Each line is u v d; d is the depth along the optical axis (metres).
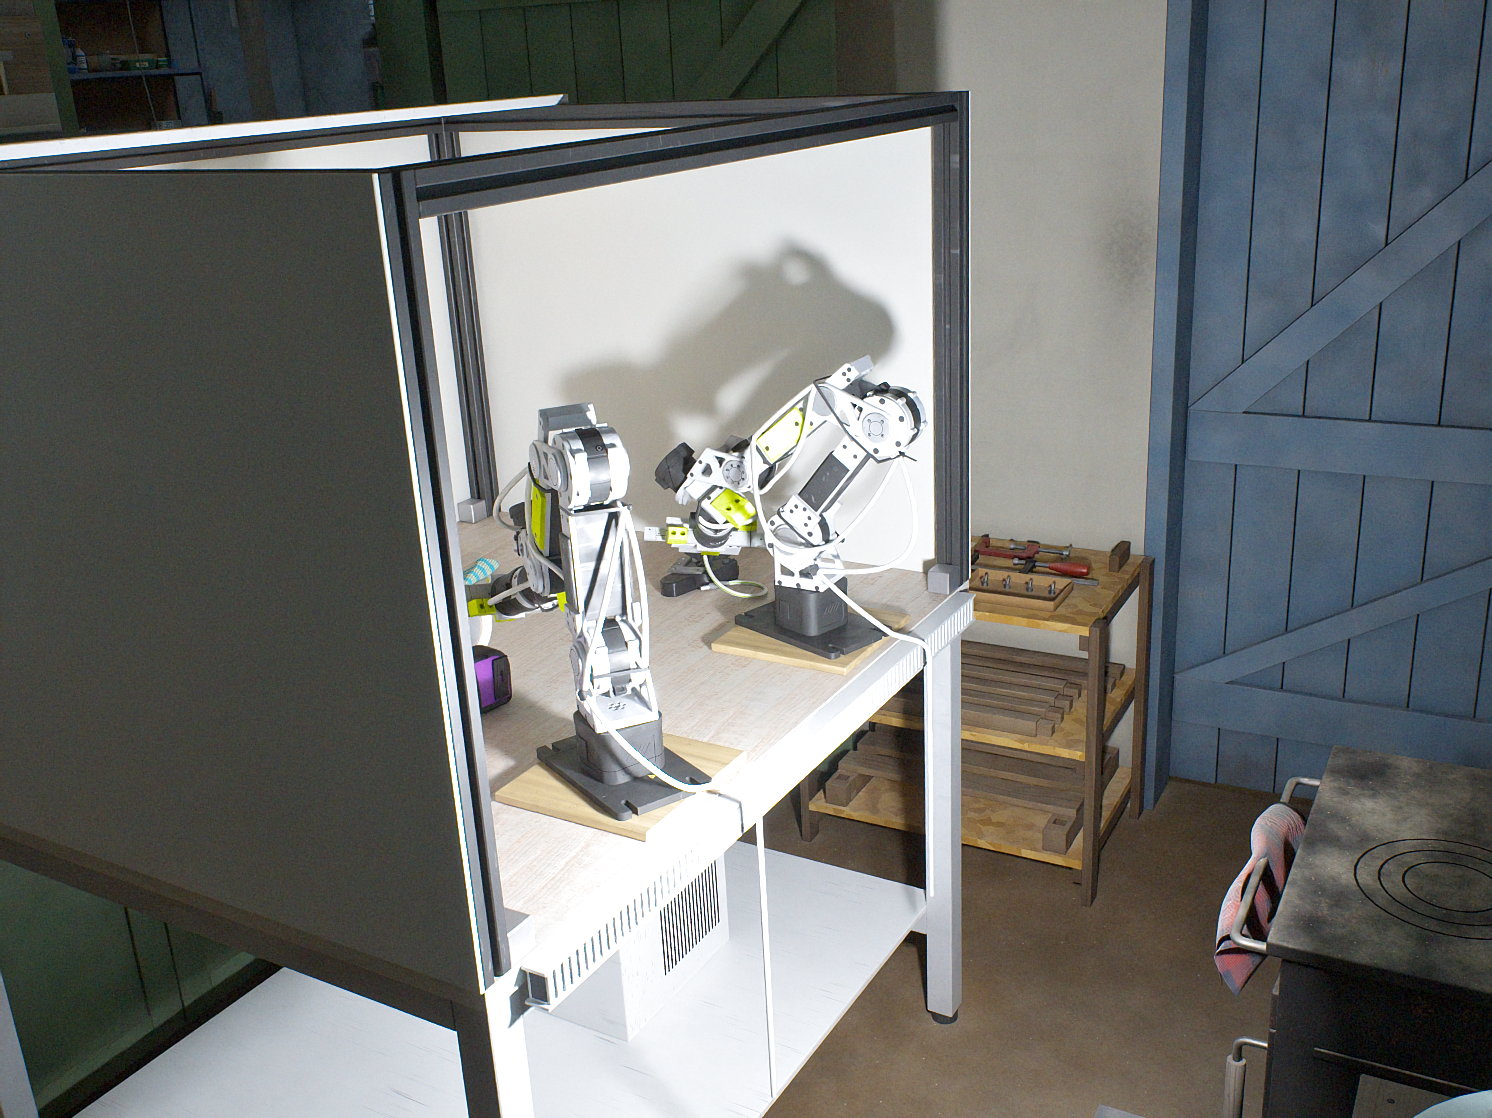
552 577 1.800
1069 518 3.095
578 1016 2.235
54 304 1.357
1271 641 3.103
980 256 3.006
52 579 1.501
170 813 1.526
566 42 3.165
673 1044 2.187
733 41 2.937
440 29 3.326
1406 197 2.731
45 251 1.339
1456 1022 1.463
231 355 1.254
